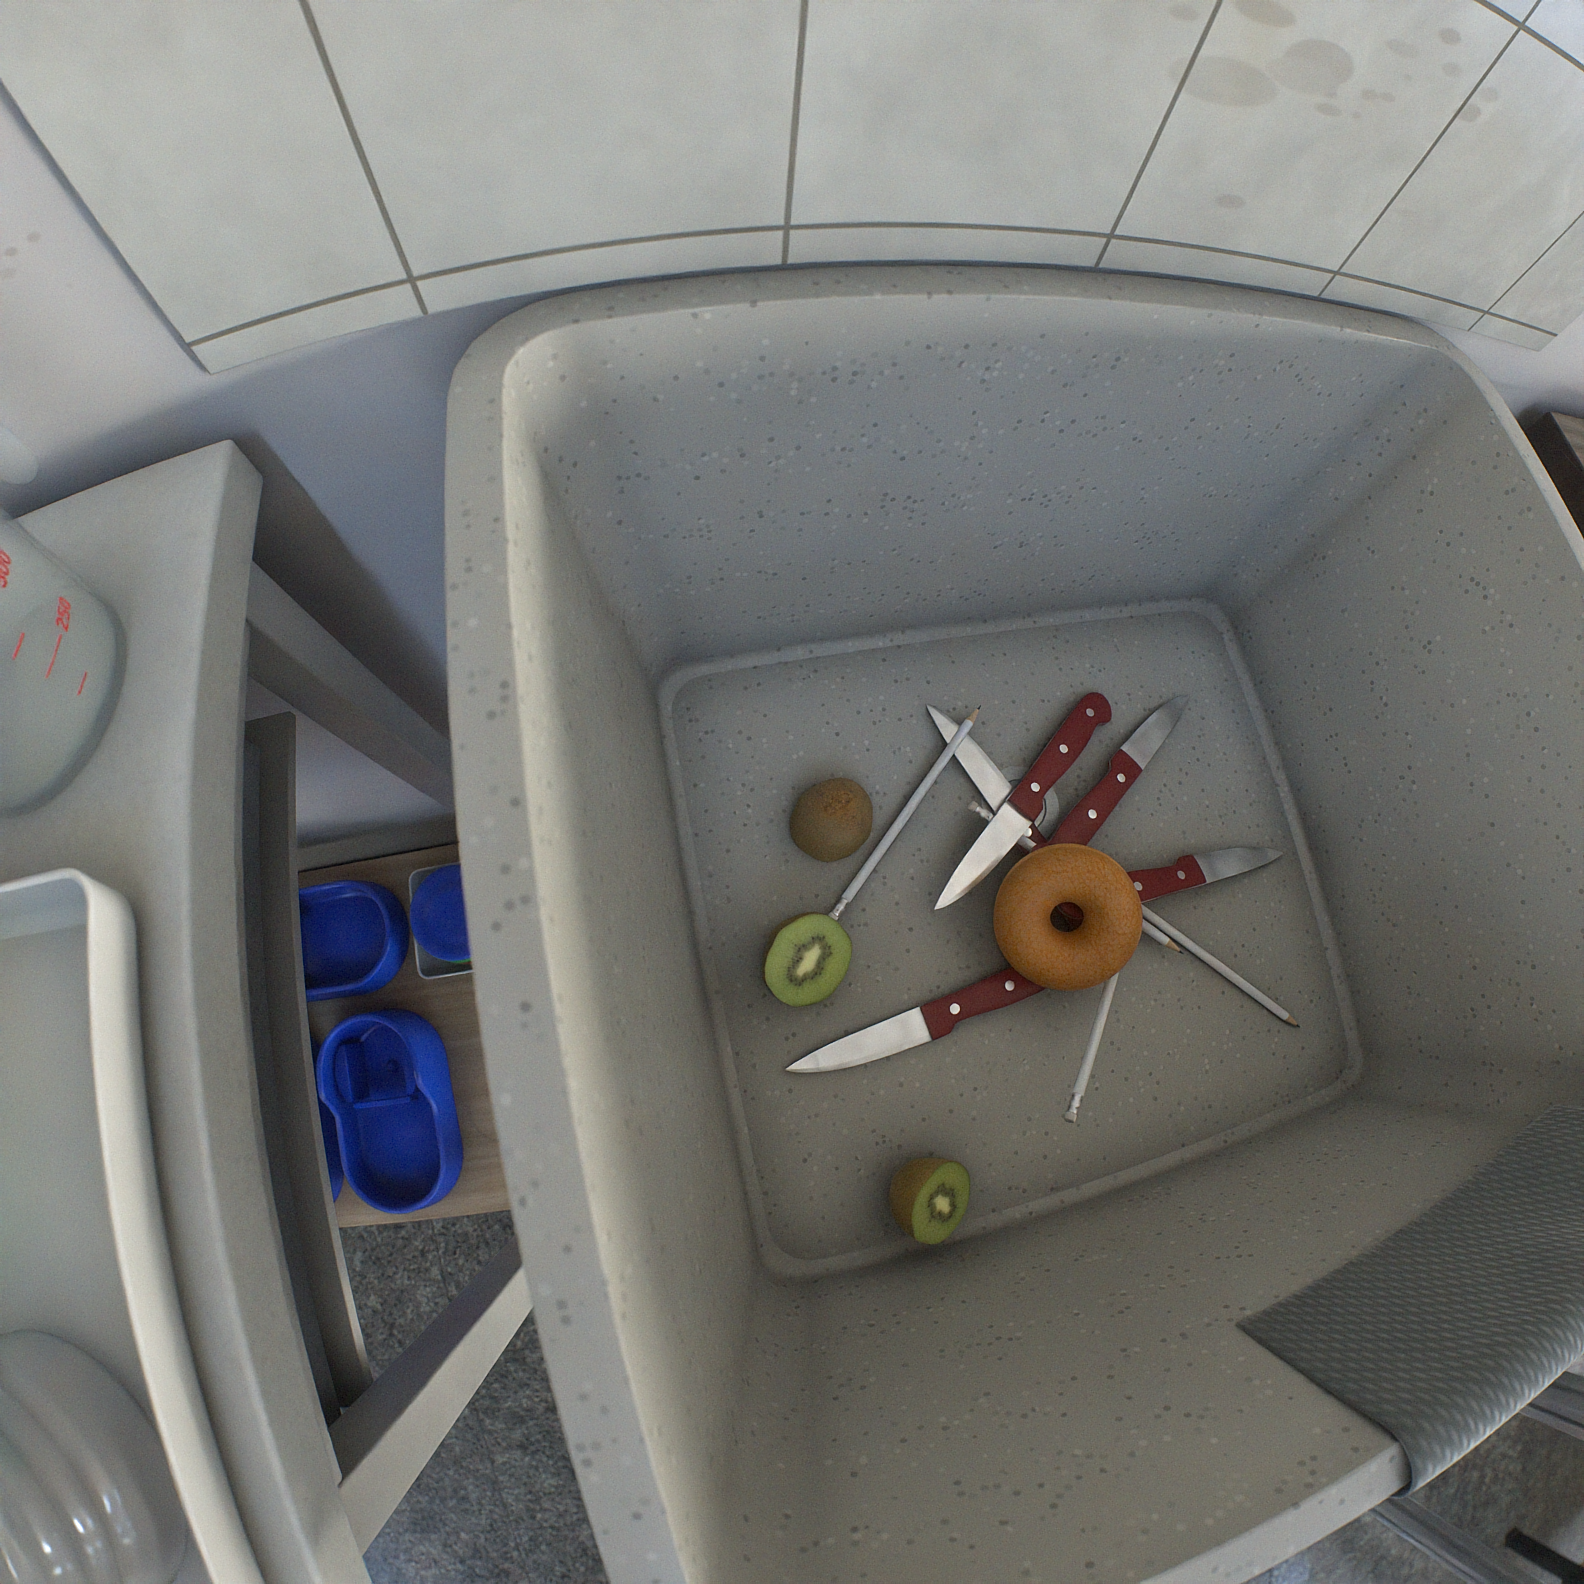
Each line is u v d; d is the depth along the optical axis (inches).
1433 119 7.12
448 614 8.16
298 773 25.05
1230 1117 17.48
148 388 8.76
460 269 8.80
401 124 6.46
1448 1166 12.03
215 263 7.24
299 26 4.85
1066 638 20.84
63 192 5.36
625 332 9.92
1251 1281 11.12
